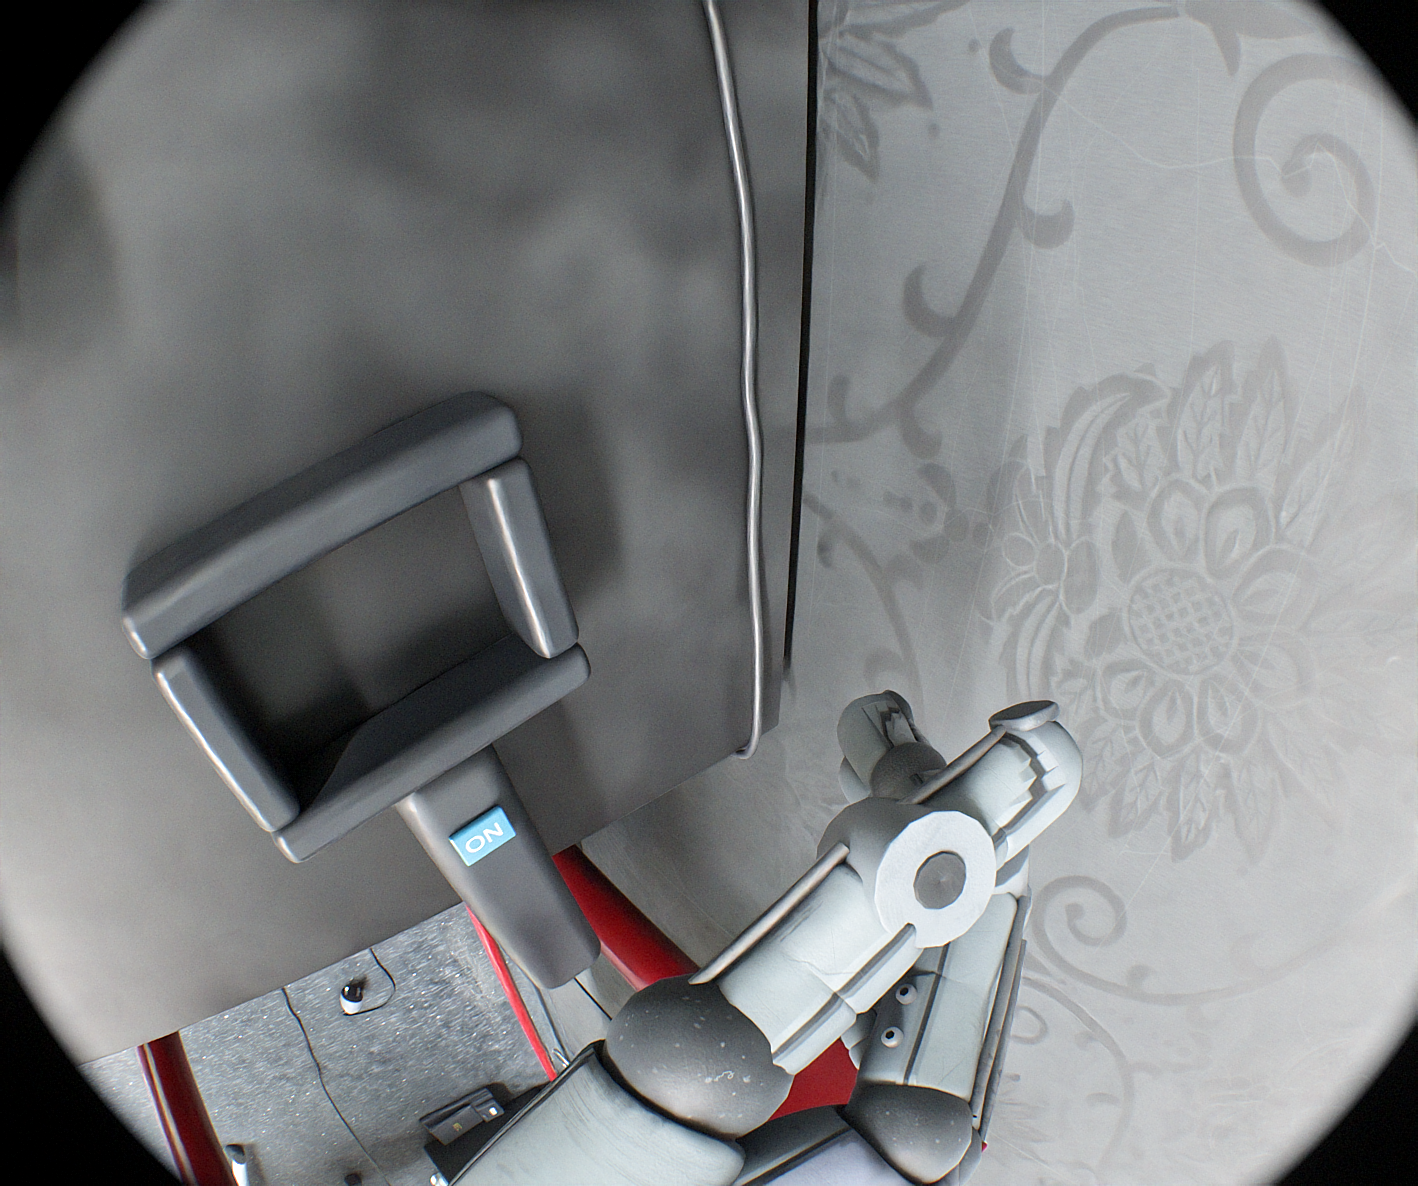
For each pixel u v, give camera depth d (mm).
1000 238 174
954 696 240
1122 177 141
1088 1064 233
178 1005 136
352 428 135
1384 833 127
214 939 143
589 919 410
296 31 89
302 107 99
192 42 75
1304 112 97
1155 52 118
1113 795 200
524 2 117
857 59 180
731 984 73
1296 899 153
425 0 103
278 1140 838
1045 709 89
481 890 177
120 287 88
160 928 129
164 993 132
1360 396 114
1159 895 193
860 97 186
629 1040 68
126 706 114
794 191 190
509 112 128
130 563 108
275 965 159
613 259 162
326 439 132
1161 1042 201
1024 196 163
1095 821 208
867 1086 74
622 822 496
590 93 138
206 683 110
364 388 134
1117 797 199
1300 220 111
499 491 142
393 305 131
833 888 78
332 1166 956
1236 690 160
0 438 79
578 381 169
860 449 237
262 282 109
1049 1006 243
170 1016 134
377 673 159
